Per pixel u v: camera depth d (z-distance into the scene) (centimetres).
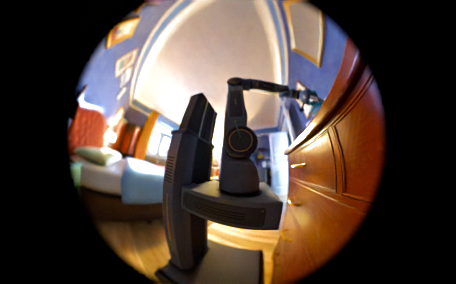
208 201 16.7
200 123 34.8
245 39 75.9
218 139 598.4
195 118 31.9
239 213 13.7
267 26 42.4
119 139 121.6
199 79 167.5
